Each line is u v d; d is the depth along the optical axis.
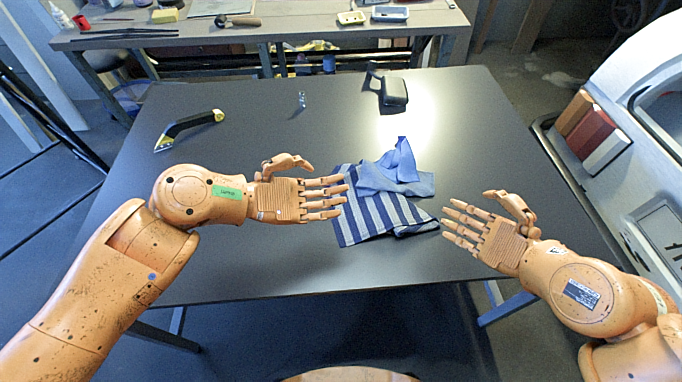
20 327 1.235
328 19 1.156
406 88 0.958
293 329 1.208
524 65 2.313
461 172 0.780
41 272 1.377
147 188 0.770
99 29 1.146
